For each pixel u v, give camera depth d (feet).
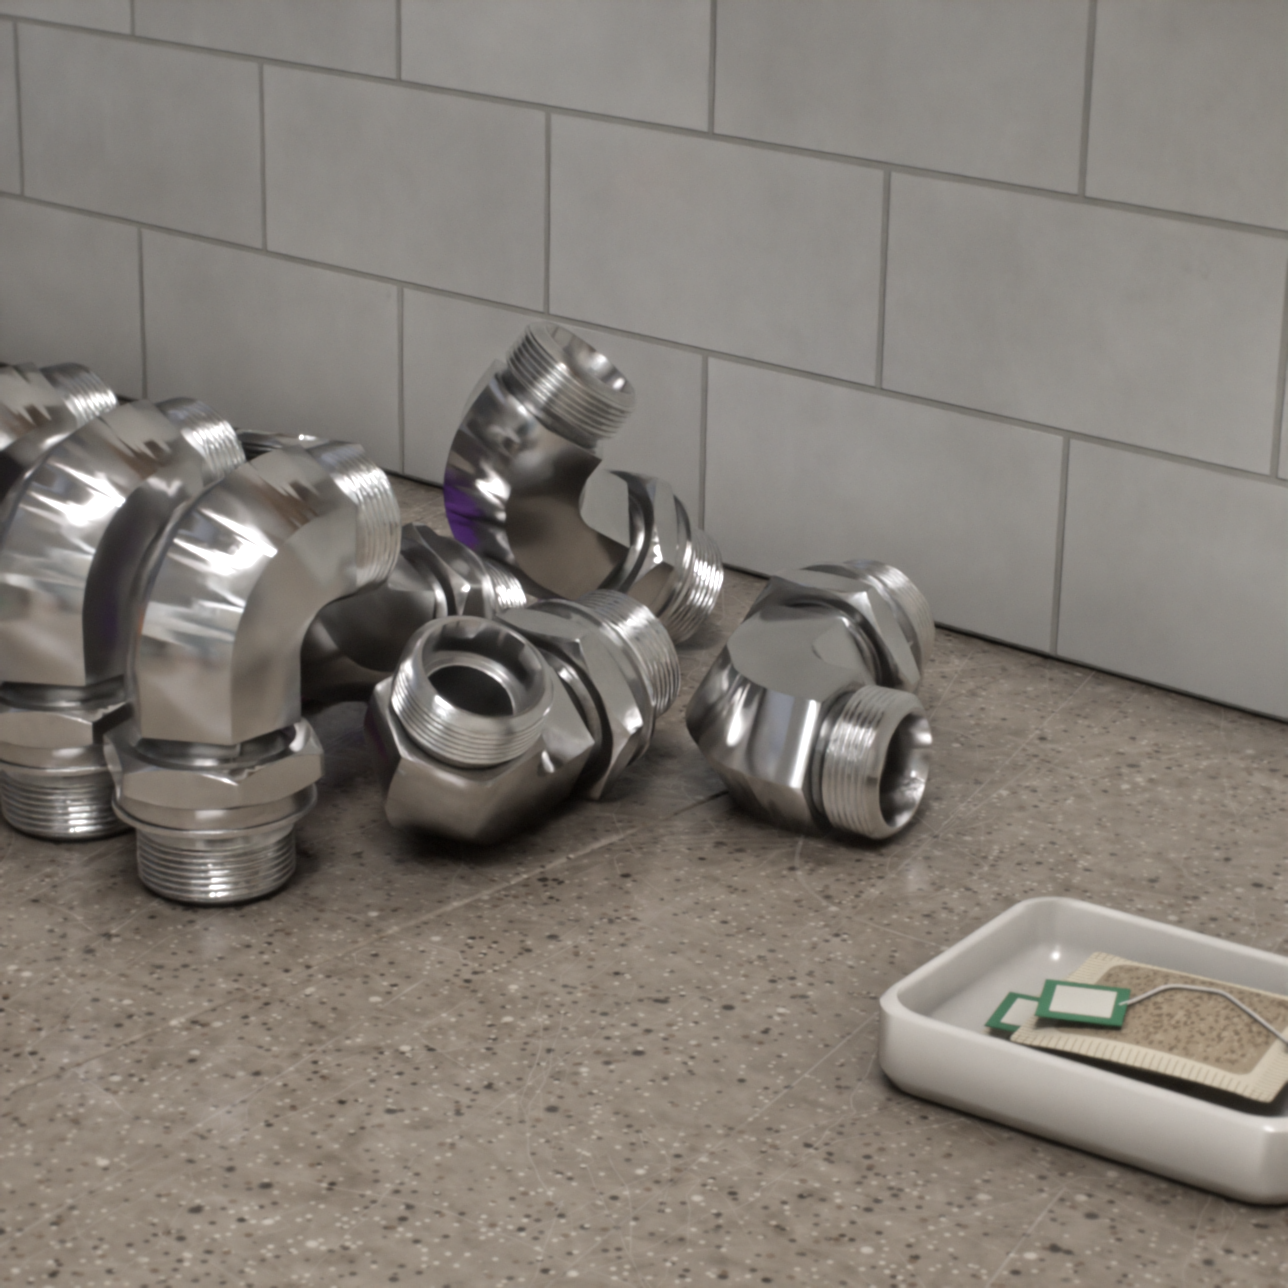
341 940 2.694
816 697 2.878
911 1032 2.409
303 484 2.723
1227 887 2.831
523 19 3.685
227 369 4.181
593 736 2.950
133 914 2.737
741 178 3.525
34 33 4.282
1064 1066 2.338
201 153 4.114
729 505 3.651
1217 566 3.231
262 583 2.669
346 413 4.047
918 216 3.376
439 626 2.764
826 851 2.894
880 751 2.845
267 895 2.776
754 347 3.570
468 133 3.787
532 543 3.211
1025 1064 2.355
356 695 3.113
